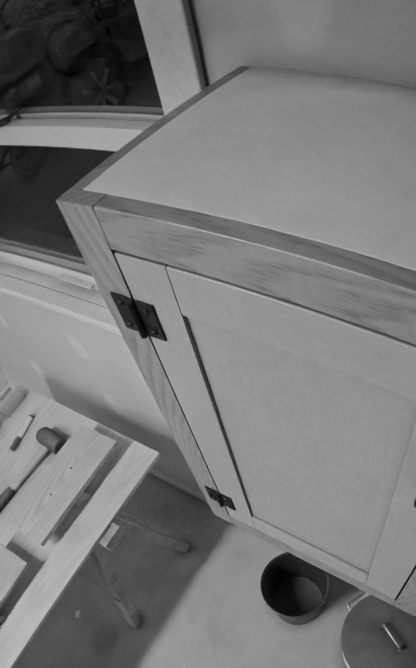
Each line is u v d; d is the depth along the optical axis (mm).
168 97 532
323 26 383
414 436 409
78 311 1137
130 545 2147
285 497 714
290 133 376
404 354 332
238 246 324
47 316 1357
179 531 2148
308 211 324
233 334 430
